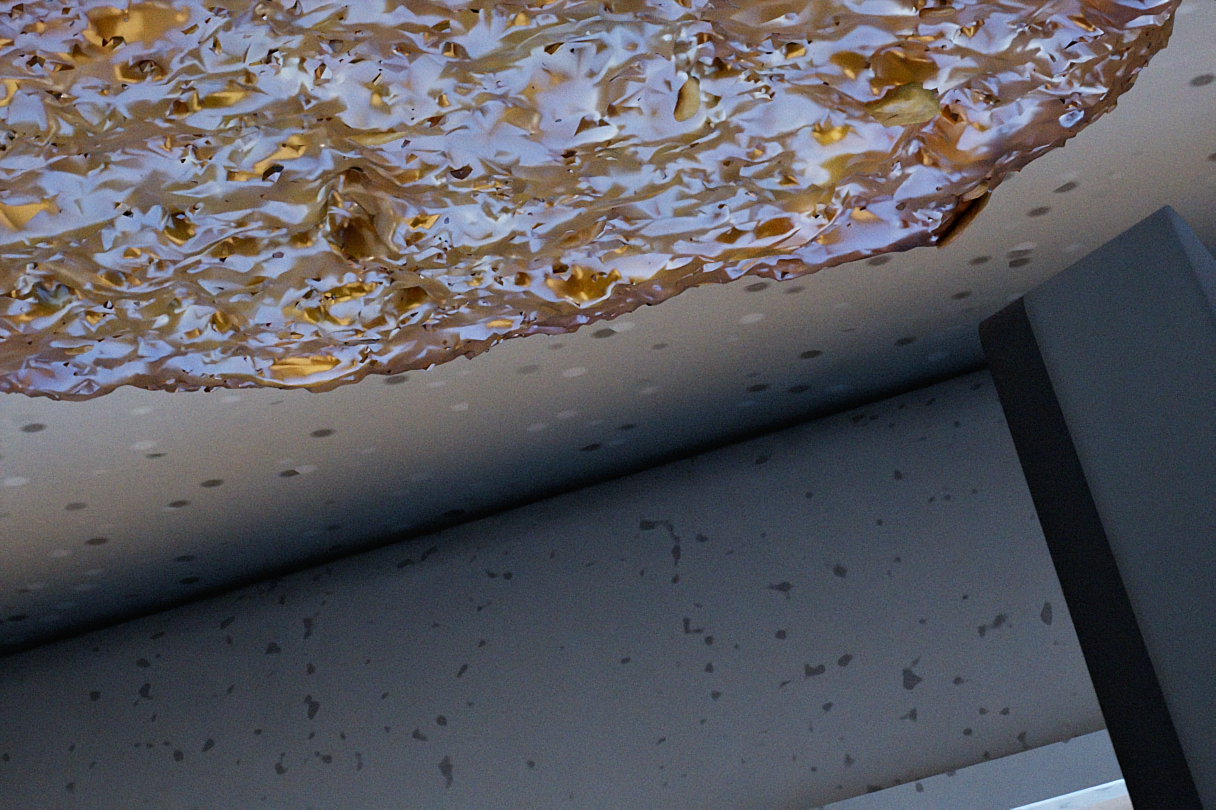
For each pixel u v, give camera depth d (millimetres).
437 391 236
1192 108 214
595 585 251
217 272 180
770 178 182
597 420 249
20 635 272
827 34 167
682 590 248
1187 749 71
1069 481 82
